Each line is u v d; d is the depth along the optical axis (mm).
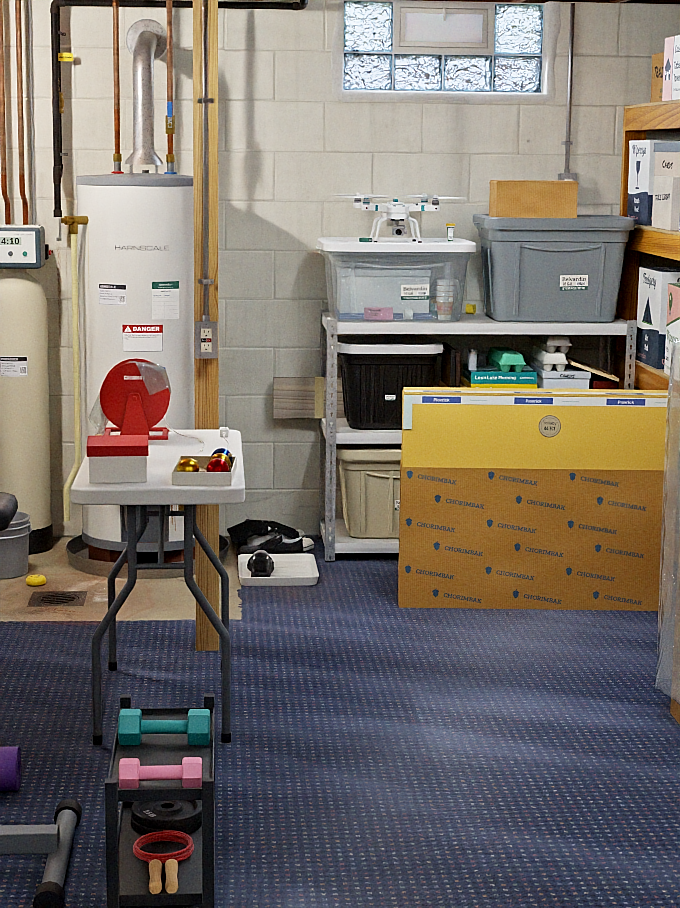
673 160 5884
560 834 3813
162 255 5925
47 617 5559
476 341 6700
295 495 6763
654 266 6699
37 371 6326
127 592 4289
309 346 6655
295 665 5055
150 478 4246
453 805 3977
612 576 5688
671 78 5853
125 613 5618
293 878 3566
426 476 5631
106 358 6007
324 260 6594
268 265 6581
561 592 5700
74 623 5478
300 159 6513
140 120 6032
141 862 3486
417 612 5657
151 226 5894
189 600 5791
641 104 6254
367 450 6286
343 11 6421
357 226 6579
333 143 6512
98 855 3671
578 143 6584
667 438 5600
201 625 5180
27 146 6425
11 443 6333
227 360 6638
